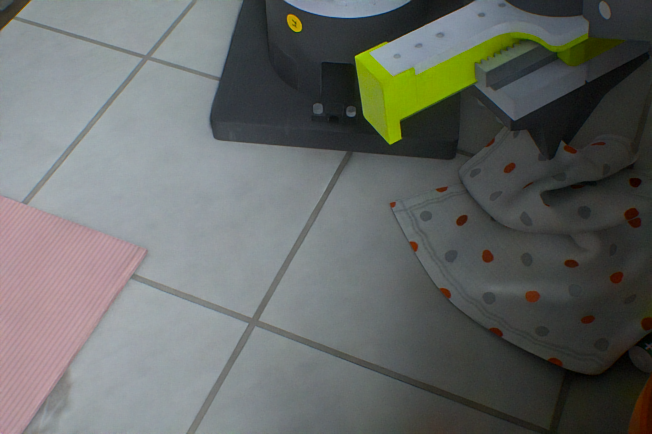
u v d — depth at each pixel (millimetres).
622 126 525
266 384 419
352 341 434
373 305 447
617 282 443
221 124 510
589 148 433
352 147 511
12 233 474
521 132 463
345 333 437
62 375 423
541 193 437
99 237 472
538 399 413
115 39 580
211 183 500
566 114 403
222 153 514
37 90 549
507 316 441
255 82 529
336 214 485
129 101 542
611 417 407
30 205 490
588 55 355
